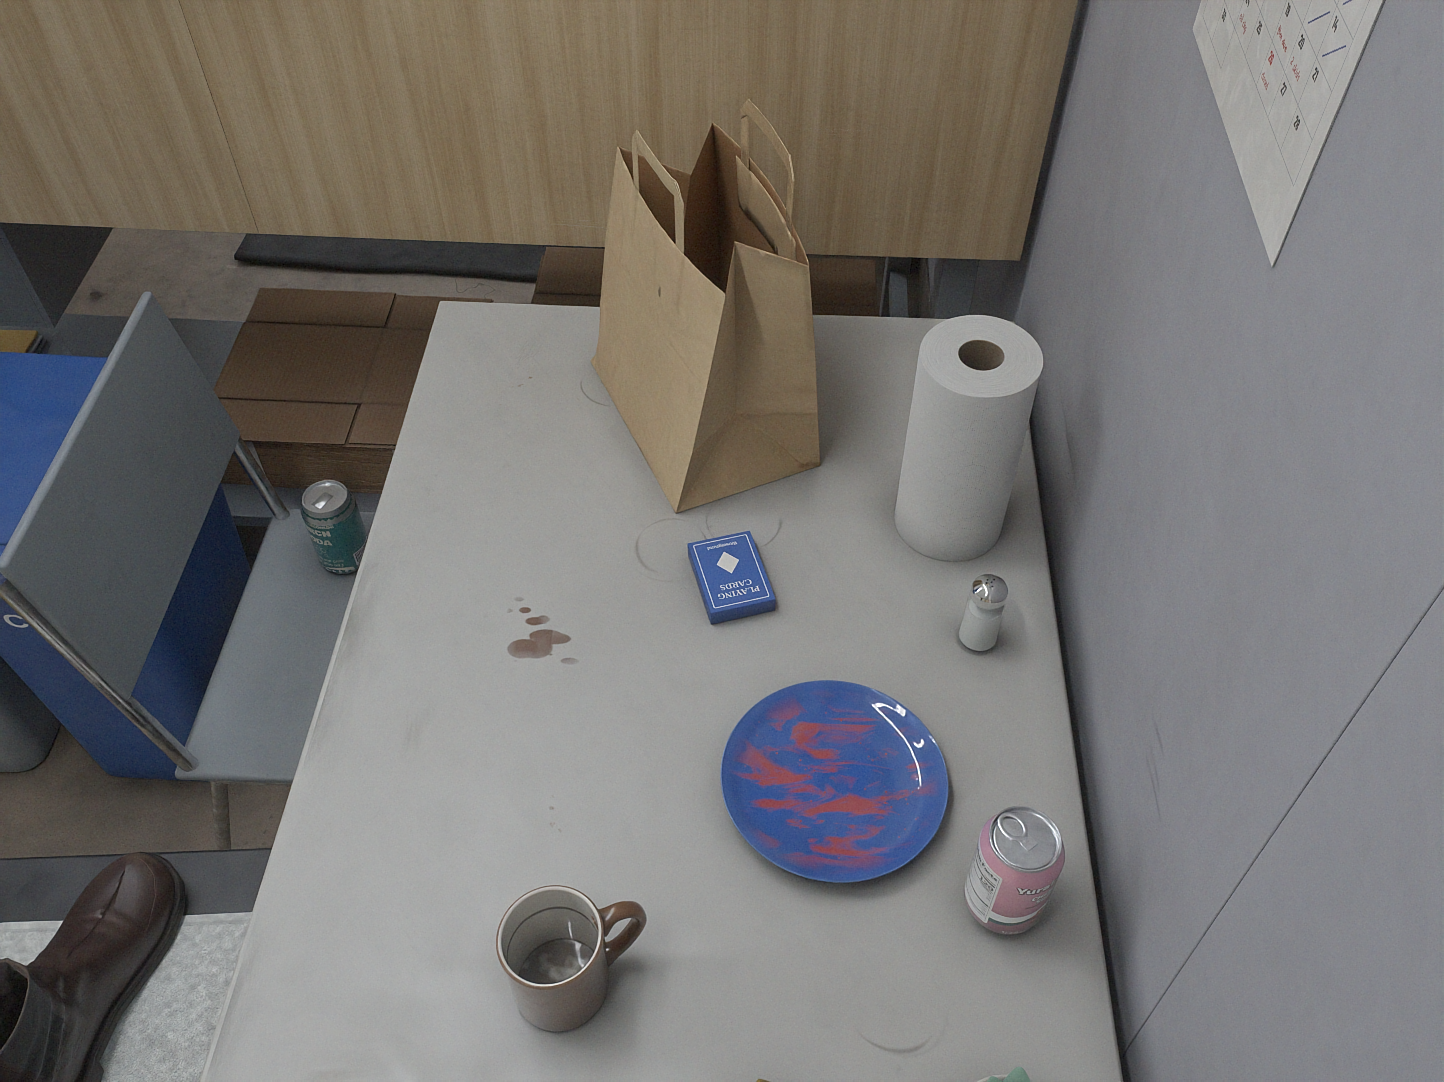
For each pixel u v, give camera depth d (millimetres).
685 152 1478
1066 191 1386
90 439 1345
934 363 1170
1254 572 806
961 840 1118
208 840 1930
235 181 1544
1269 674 776
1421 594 603
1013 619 1270
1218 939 844
